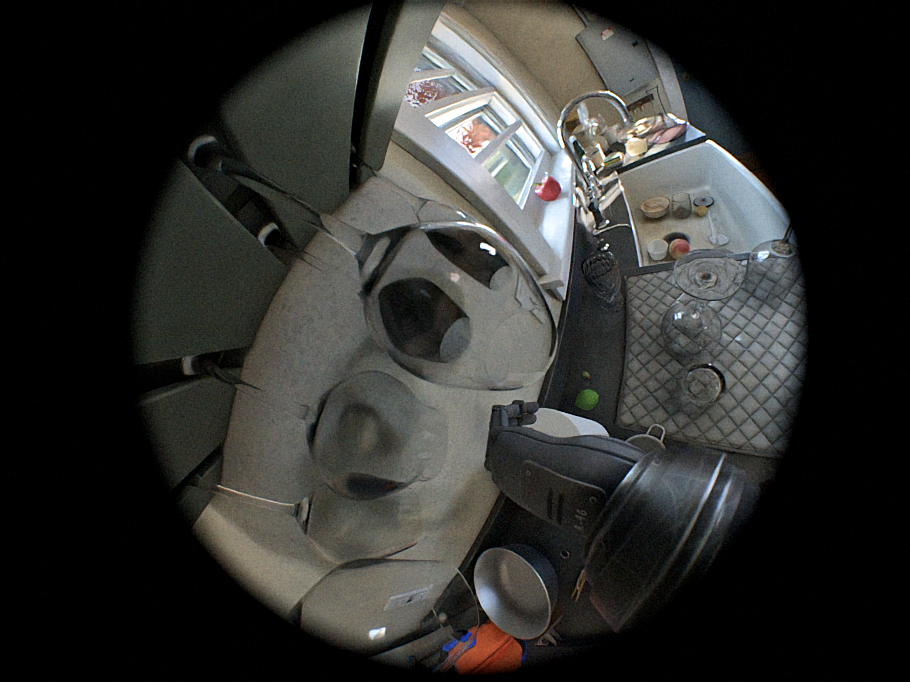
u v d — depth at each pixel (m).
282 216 0.076
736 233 0.212
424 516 0.203
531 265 0.339
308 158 0.063
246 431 0.091
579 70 0.454
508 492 0.075
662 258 0.450
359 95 0.071
